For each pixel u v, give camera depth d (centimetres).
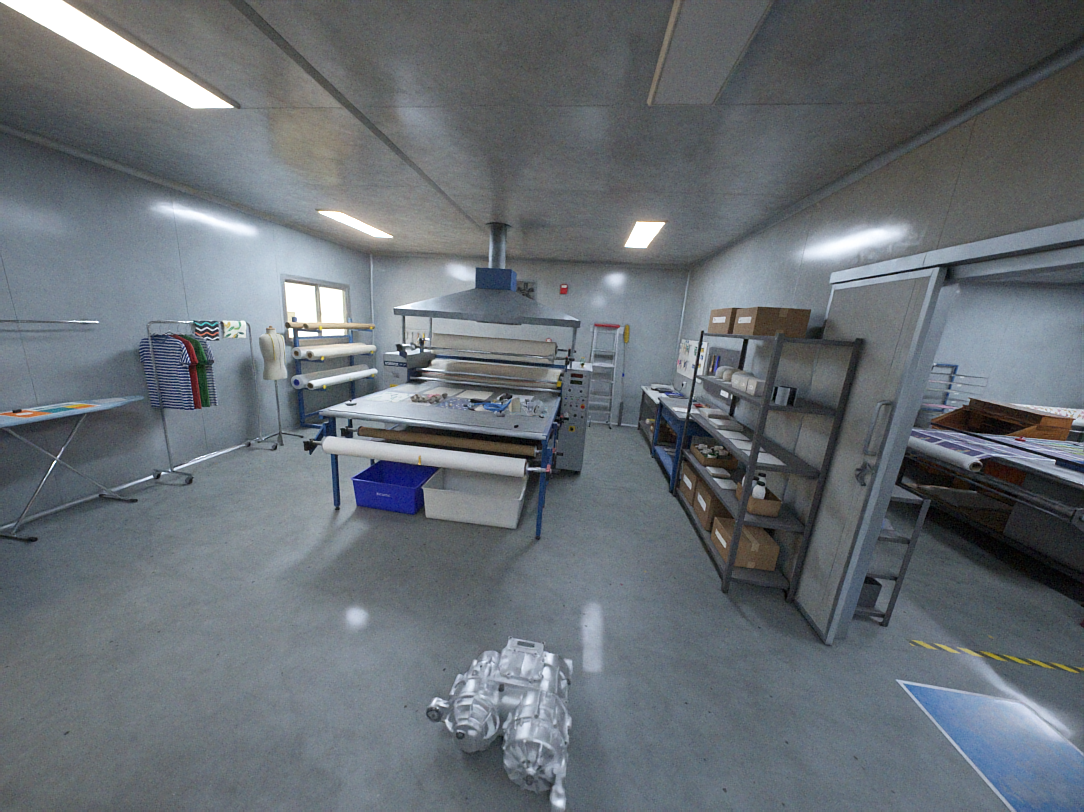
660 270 611.2
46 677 167.1
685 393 565.2
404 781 138.9
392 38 147.7
